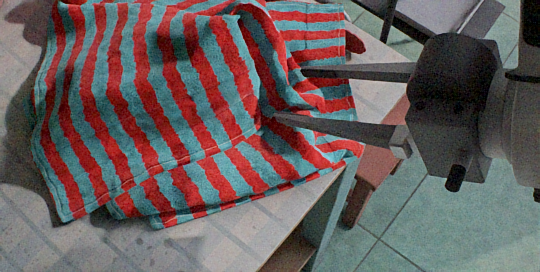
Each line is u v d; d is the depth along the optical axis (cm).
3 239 48.0
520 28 30.0
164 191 48.0
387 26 113.5
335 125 40.0
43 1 60.6
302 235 103.0
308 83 52.5
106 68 49.1
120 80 47.8
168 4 55.7
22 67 56.5
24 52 57.4
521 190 131.3
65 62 53.1
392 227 127.4
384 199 130.6
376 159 102.3
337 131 40.0
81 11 55.9
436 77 32.1
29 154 51.9
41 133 49.0
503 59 149.1
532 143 29.5
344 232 127.0
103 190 48.9
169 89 47.1
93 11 55.7
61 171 49.5
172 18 50.0
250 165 49.3
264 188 48.5
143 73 47.7
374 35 152.2
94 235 48.3
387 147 37.8
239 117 50.6
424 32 114.6
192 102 48.1
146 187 48.4
